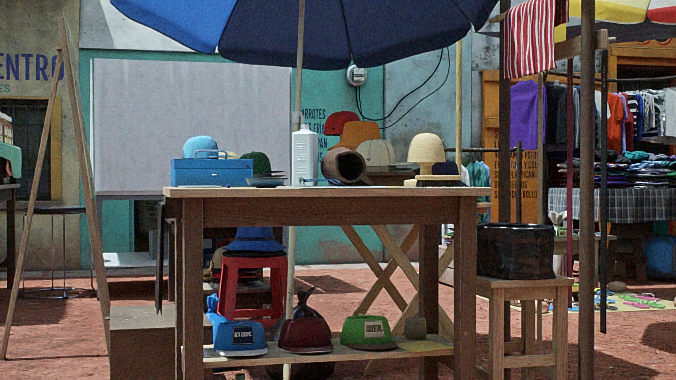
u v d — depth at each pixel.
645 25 5.621
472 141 8.726
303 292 3.631
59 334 4.616
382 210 2.699
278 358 2.667
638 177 7.247
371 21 4.464
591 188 2.831
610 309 5.409
